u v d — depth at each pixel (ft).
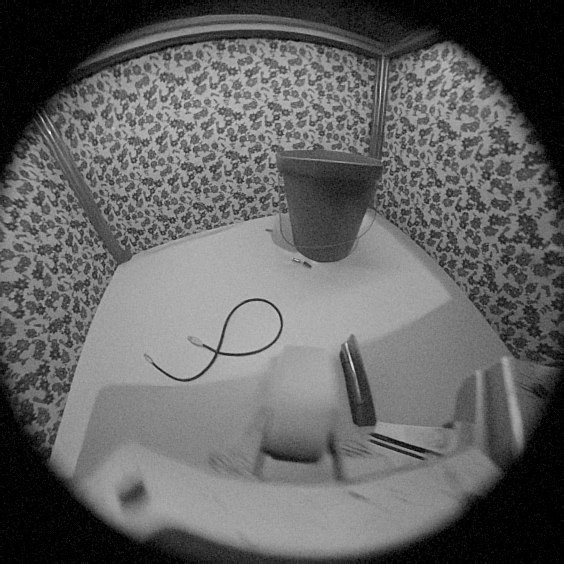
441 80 0.550
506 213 0.593
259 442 0.169
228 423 0.732
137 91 0.709
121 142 0.987
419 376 0.786
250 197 2.014
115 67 0.480
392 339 1.001
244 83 0.993
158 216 1.784
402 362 0.878
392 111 1.195
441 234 1.332
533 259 0.467
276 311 1.241
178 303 1.337
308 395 0.193
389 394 0.760
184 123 1.141
